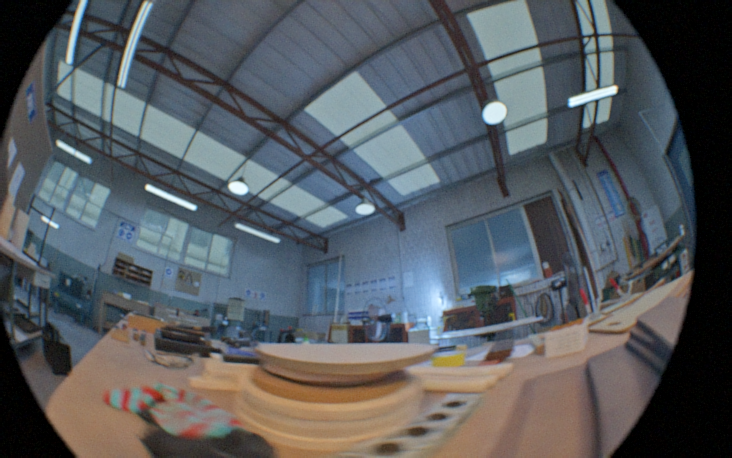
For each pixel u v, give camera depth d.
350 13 1.572
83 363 0.144
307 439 0.206
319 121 3.011
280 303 5.934
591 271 1.830
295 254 6.932
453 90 2.358
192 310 3.971
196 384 0.361
